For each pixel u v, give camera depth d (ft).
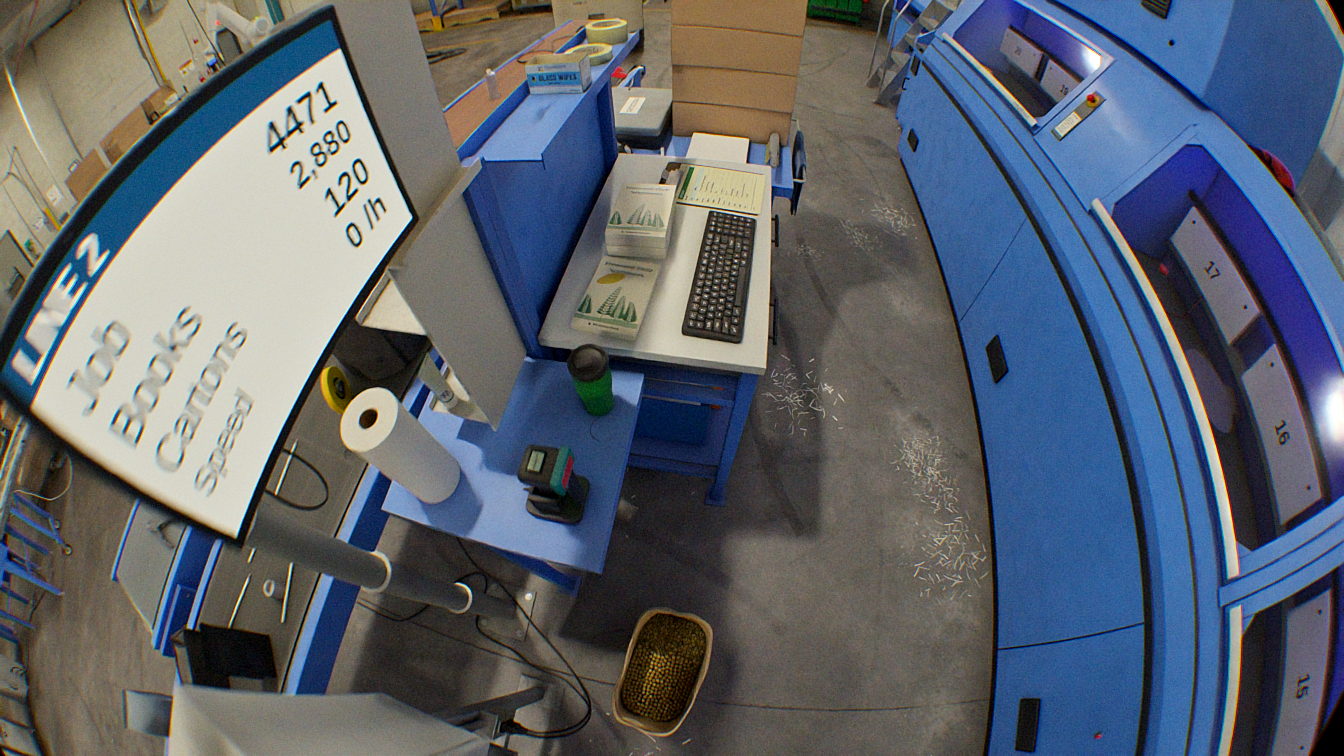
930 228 8.309
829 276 8.040
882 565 5.168
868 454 6.069
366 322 2.152
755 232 3.954
